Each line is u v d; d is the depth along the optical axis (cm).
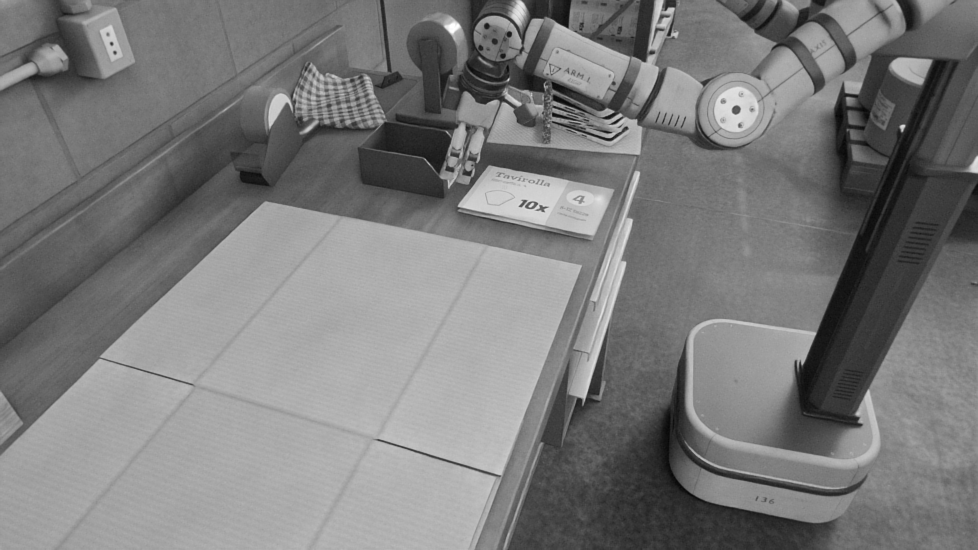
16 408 84.9
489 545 69.8
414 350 89.4
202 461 76.9
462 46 133.9
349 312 95.4
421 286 99.4
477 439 78.3
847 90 318.3
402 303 96.6
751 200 275.1
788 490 157.1
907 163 121.7
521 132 137.4
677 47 399.8
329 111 143.8
